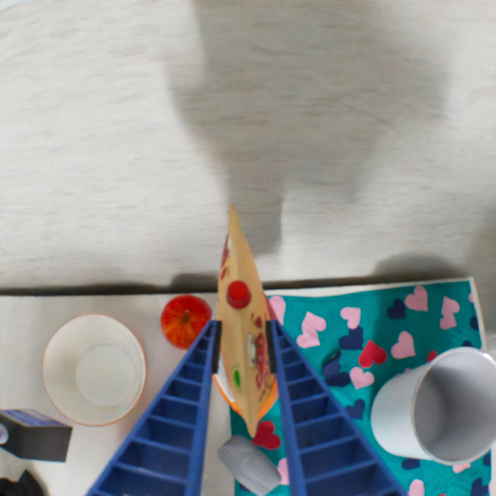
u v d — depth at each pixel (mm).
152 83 235
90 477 434
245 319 140
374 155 315
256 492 403
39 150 282
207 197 369
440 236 463
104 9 175
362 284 614
